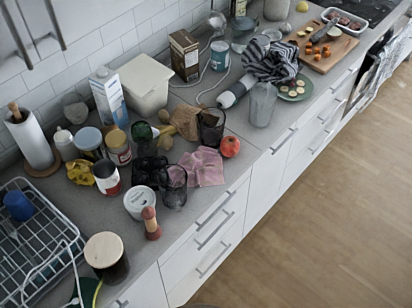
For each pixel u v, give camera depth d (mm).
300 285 2030
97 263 1005
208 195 1295
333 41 1752
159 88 1424
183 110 1454
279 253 2134
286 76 1529
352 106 2365
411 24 2145
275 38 1787
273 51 1589
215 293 2003
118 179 1262
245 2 1780
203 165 1338
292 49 1634
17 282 1113
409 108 2789
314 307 1965
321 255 2129
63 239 1095
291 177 2125
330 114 1873
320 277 2056
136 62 1454
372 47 1968
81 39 1305
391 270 2081
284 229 2219
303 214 2277
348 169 2470
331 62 1667
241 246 2156
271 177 1813
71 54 1306
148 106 1440
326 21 1836
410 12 2214
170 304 1652
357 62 1902
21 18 765
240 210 1707
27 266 1142
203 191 1304
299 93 1568
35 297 1089
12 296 1076
